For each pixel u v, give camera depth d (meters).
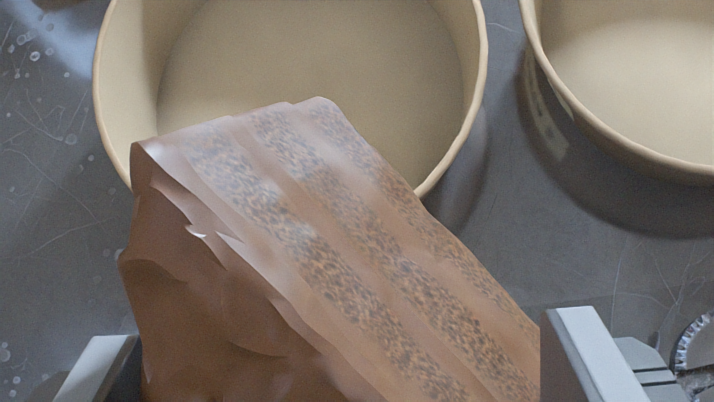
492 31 0.493
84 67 0.520
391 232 0.154
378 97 0.481
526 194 0.470
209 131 0.134
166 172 0.118
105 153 0.505
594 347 0.121
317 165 0.151
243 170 0.134
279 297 0.116
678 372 0.431
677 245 0.453
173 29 0.499
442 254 0.163
